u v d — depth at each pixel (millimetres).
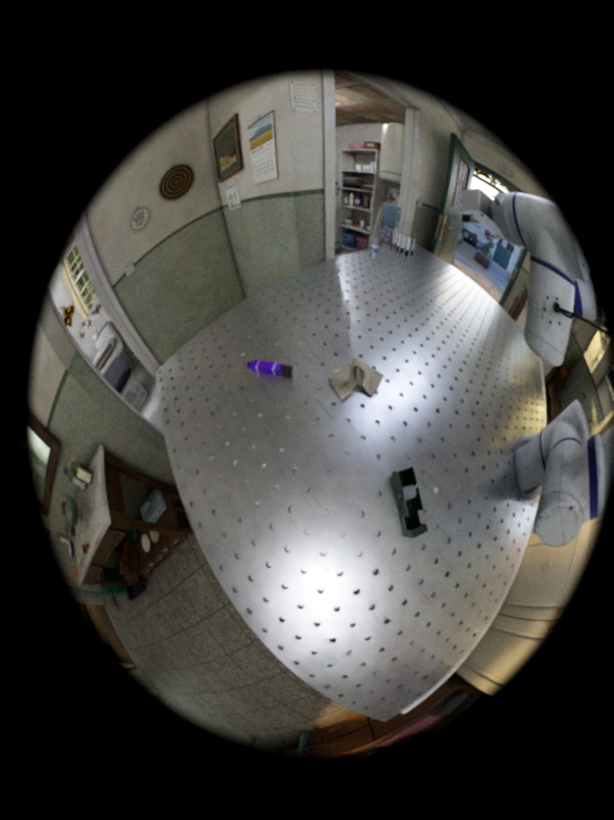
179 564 854
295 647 213
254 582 277
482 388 460
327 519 335
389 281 705
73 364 184
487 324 627
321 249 785
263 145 307
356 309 599
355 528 326
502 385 468
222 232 1048
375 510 339
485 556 258
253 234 866
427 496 343
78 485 225
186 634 576
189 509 333
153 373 1283
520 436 380
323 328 555
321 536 322
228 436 410
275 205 585
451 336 557
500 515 294
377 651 201
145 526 504
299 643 219
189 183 505
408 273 763
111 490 385
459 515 316
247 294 1580
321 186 509
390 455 386
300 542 317
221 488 358
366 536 318
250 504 347
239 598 258
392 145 552
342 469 377
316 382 468
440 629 200
